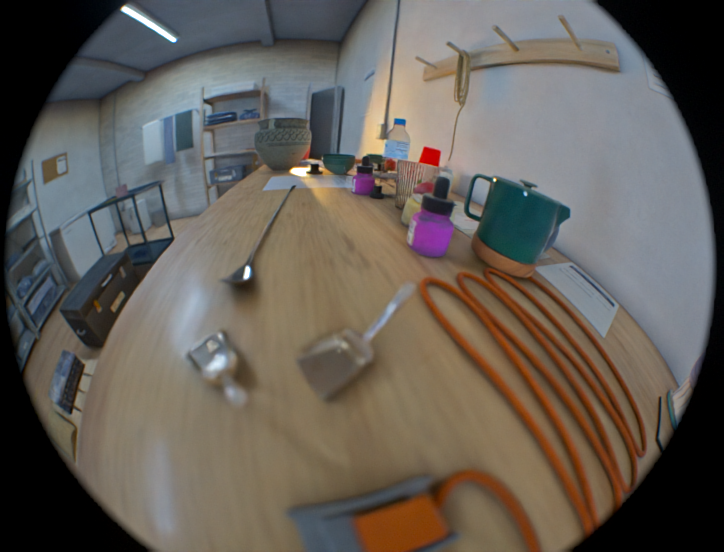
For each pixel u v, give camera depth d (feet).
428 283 0.566
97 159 3.407
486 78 1.183
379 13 2.343
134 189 3.684
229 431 0.196
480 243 0.691
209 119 5.459
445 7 0.968
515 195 0.509
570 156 0.772
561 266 0.804
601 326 0.396
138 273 4.241
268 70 5.852
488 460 0.175
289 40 5.078
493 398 0.274
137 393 0.169
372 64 3.434
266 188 1.420
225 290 0.457
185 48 2.831
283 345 0.355
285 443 0.205
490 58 0.965
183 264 0.521
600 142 0.488
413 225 0.698
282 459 0.182
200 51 3.667
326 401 0.275
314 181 1.705
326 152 7.418
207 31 2.454
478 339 0.400
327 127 6.840
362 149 4.892
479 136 1.572
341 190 1.451
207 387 0.245
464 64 1.196
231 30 3.077
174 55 2.868
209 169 7.709
